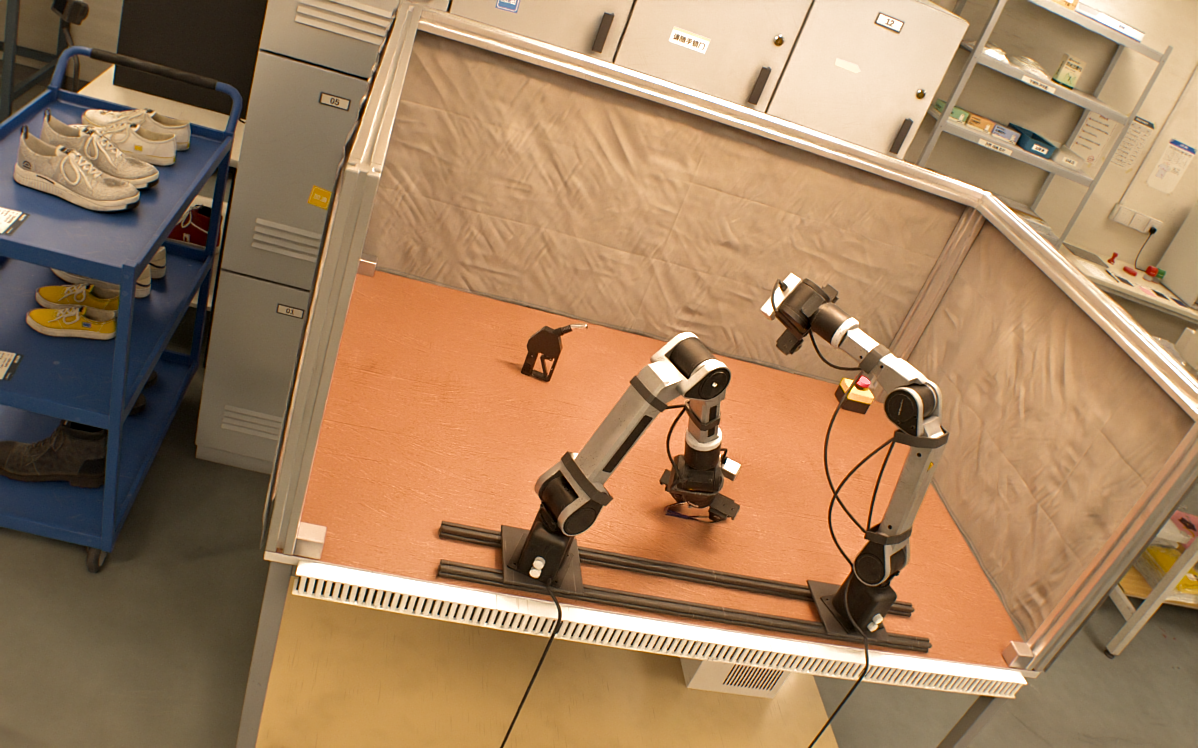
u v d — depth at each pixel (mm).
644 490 1824
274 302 2452
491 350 2066
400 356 1927
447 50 1948
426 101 2000
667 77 2229
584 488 1422
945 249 2311
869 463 2210
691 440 1530
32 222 1884
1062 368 1897
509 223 2172
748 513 1875
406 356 1934
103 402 2054
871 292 2372
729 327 2386
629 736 2128
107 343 2228
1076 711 3089
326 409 1702
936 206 2261
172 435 2772
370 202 1107
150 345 2280
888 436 2359
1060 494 1826
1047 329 1967
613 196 2163
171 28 2797
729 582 1653
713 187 2179
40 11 4280
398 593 1405
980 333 2184
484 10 2111
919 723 2805
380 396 1791
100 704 1978
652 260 2263
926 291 2364
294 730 1852
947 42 2232
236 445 2680
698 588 1635
